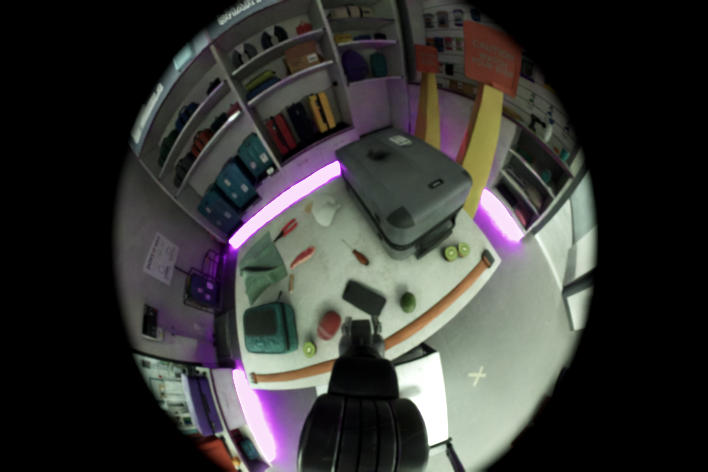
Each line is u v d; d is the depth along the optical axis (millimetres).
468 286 348
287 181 1591
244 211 1556
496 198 868
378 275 459
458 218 468
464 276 370
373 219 417
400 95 1292
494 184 901
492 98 165
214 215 1308
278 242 650
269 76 623
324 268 521
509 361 340
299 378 337
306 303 472
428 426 215
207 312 1070
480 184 472
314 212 631
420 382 348
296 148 1402
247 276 568
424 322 346
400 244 349
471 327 637
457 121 873
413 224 284
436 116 858
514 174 595
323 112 1188
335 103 1393
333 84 1041
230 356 834
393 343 344
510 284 618
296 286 514
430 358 387
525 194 516
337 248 547
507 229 811
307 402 634
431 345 687
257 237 725
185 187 865
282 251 615
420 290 399
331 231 592
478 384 393
